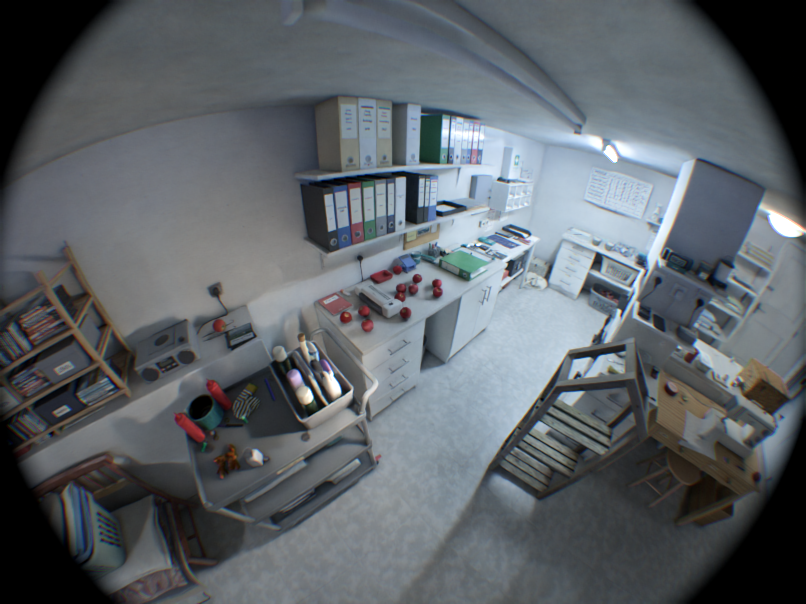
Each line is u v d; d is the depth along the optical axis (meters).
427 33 0.225
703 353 1.053
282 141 1.015
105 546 0.345
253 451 0.720
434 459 1.539
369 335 1.367
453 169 1.949
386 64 0.488
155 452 0.812
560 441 1.567
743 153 0.280
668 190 1.987
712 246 0.693
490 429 1.716
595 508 1.101
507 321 2.791
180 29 0.159
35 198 0.329
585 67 0.315
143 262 0.795
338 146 0.971
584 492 1.212
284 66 0.427
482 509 1.233
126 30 0.102
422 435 1.696
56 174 0.372
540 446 1.219
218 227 0.999
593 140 1.342
